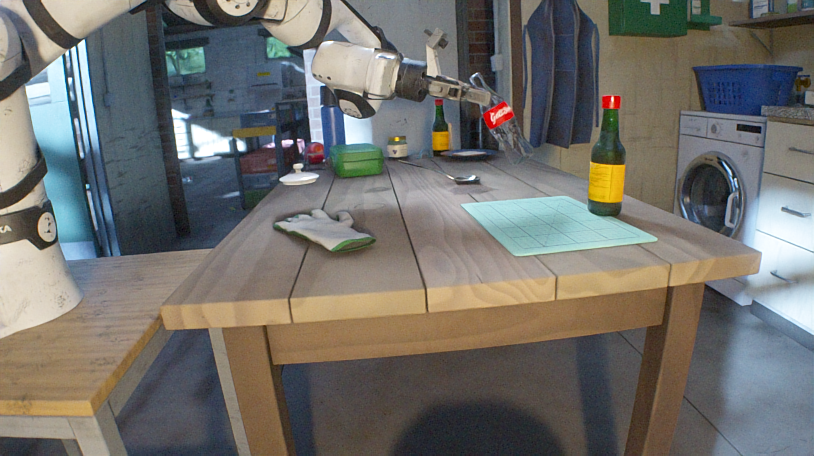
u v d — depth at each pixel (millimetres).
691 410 1257
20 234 472
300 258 631
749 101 1733
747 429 1131
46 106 2363
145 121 3103
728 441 1108
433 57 799
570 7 1968
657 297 610
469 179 1113
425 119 3263
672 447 1125
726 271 535
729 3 2075
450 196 957
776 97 1806
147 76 3141
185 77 9129
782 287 1505
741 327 1673
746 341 1570
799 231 1413
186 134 8878
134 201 2897
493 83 3417
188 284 556
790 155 1429
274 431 608
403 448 1243
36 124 2388
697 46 2130
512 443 1228
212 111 9162
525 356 1658
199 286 548
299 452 1242
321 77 866
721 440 1112
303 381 1589
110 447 368
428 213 830
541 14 1964
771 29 2004
